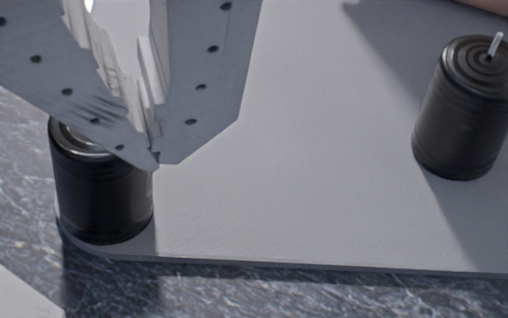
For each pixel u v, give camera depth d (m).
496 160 0.355
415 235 0.327
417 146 0.347
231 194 0.333
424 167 0.348
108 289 0.306
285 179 0.340
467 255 0.322
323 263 0.315
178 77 0.149
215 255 0.314
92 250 0.313
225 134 0.353
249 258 0.314
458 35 0.404
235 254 0.315
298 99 0.369
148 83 0.158
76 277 0.308
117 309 0.301
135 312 0.301
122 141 0.161
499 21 0.412
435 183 0.344
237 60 0.149
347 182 0.341
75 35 0.136
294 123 0.360
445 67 0.316
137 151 0.164
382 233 0.326
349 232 0.325
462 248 0.324
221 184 0.336
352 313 0.307
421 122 0.341
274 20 0.401
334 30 0.400
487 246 0.326
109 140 0.159
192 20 0.137
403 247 0.323
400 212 0.333
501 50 0.322
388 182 0.343
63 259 0.313
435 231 0.329
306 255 0.317
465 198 0.340
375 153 0.352
